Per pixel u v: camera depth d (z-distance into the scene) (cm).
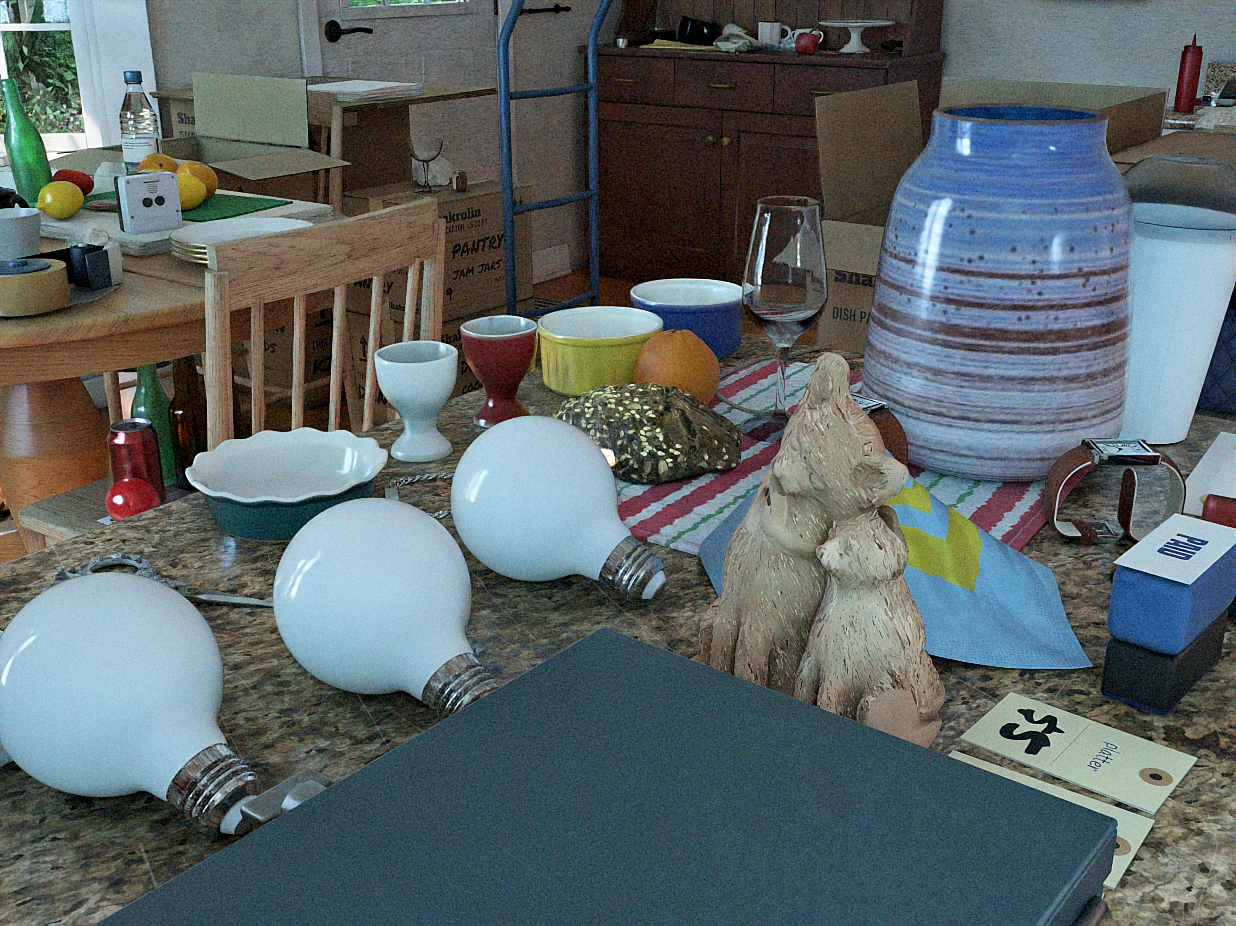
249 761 50.7
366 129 366.8
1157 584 51.8
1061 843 35.1
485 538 61.7
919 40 449.2
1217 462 79.8
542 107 499.4
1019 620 60.2
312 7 402.9
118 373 348.1
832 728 40.4
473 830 35.7
